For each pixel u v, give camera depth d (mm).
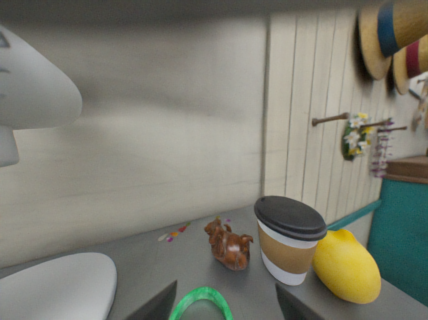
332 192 499
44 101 106
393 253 727
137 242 206
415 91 793
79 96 141
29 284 120
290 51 310
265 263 157
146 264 166
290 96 330
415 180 639
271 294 130
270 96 302
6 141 99
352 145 462
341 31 387
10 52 85
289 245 121
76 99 136
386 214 743
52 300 108
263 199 190
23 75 91
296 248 119
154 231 234
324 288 134
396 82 559
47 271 137
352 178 562
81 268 142
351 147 470
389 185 726
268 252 143
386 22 383
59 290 116
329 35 365
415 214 650
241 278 146
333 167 476
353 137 450
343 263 114
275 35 284
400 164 709
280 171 352
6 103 88
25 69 92
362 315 112
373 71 439
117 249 192
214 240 158
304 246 118
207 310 118
